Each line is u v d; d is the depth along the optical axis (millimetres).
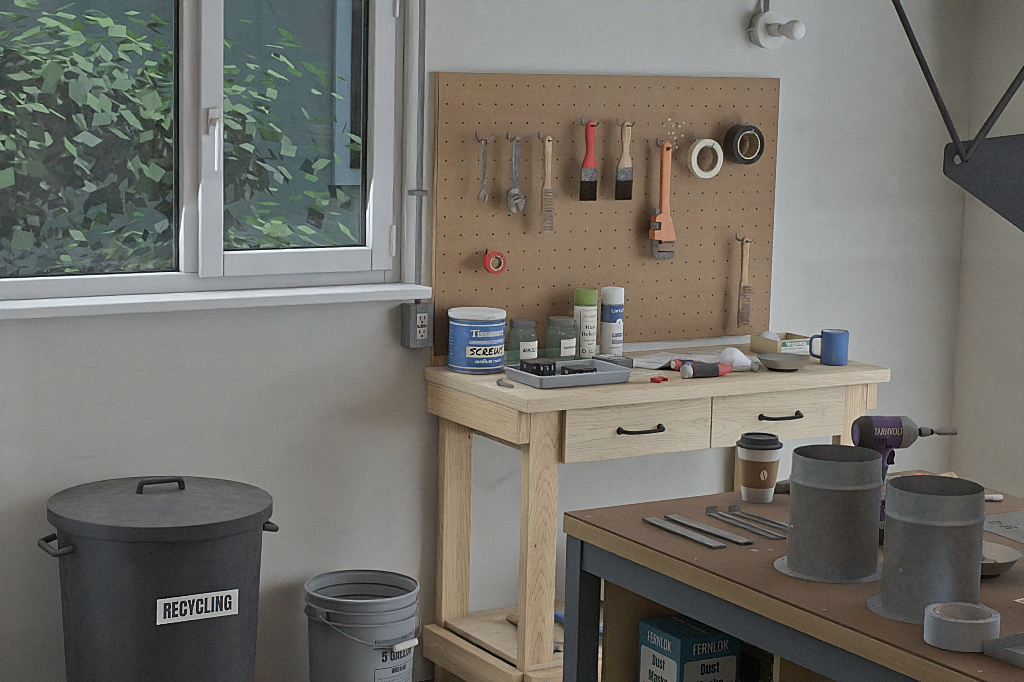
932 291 6213
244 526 4500
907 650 2837
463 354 5155
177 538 4396
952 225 6217
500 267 5270
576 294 5381
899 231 6104
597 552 3561
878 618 2991
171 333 4888
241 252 4963
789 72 5789
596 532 3542
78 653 4533
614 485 5669
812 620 3021
